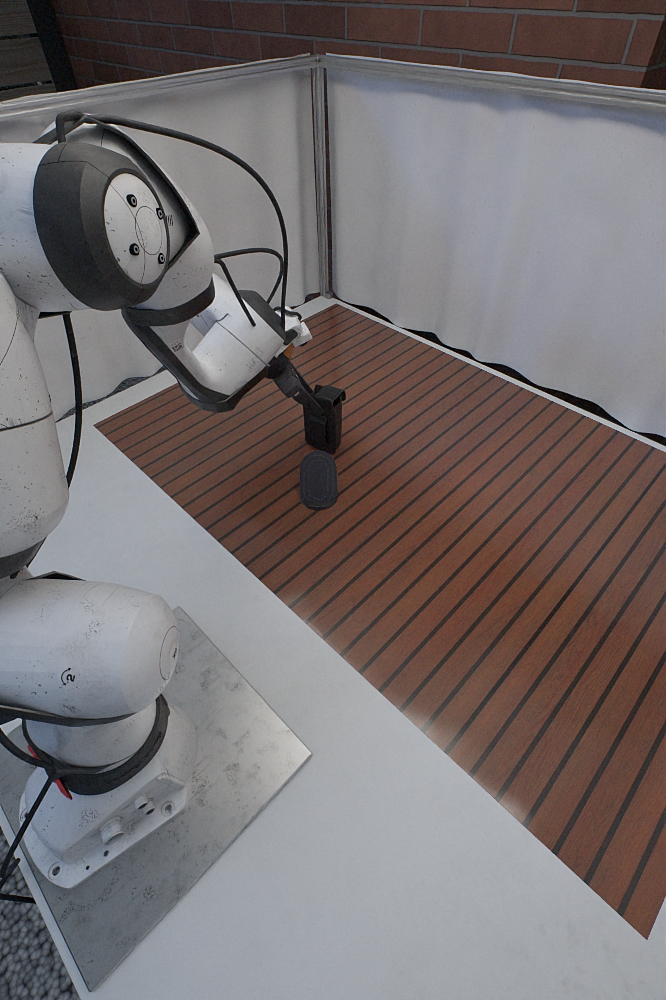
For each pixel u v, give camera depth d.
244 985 0.519
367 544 0.904
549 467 1.030
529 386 1.225
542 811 0.619
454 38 0.995
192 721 0.690
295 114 1.203
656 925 0.545
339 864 0.587
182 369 0.634
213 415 1.167
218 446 1.093
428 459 1.053
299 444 1.093
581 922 0.548
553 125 0.919
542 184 0.988
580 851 0.591
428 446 1.081
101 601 0.385
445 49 1.017
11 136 0.852
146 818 0.605
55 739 0.446
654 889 0.565
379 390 1.223
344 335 1.402
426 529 0.925
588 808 0.620
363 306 1.584
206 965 0.530
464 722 0.692
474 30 0.962
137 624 0.378
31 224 0.309
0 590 0.389
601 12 0.819
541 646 0.766
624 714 0.696
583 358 1.130
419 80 1.041
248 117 1.134
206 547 0.907
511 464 1.038
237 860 0.592
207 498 0.988
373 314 1.571
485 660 0.752
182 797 0.619
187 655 0.756
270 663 0.756
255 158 1.199
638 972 0.520
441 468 1.034
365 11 1.092
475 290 1.221
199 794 0.630
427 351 1.339
